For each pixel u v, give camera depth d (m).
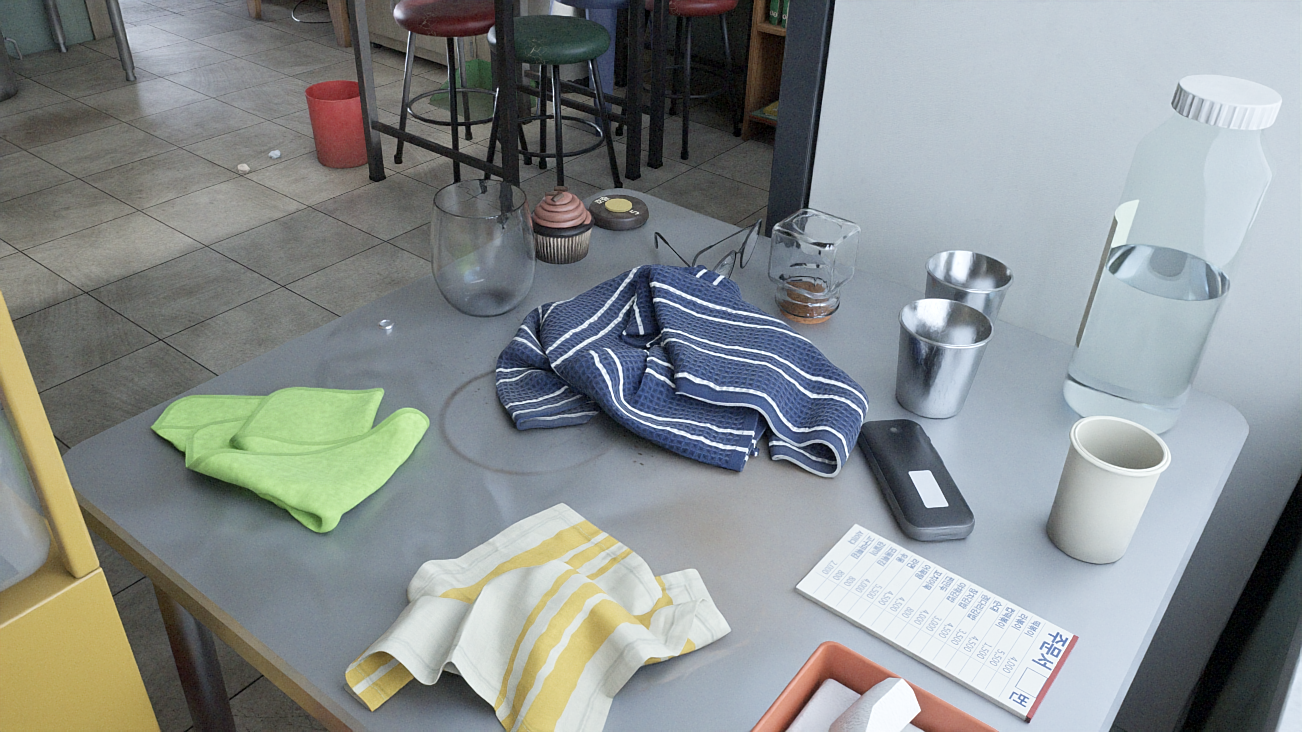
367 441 0.735
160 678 1.438
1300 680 0.555
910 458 0.724
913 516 0.676
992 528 0.691
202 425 0.748
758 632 0.609
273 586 0.625
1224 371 0.882
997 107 0.906
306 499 0.664
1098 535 0.652
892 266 1.041
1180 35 0.794
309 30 3.995
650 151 2.968
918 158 0.973
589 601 0.562
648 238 1.030
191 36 3.880
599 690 0.561
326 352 0.840
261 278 2.378
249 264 2.432
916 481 0.703
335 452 0.724
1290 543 1.009
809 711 0.500
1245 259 0.834
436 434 0.755
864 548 0.665
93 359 2.082
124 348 2.119
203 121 3.172
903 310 0.786
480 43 3.478
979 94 0.911
